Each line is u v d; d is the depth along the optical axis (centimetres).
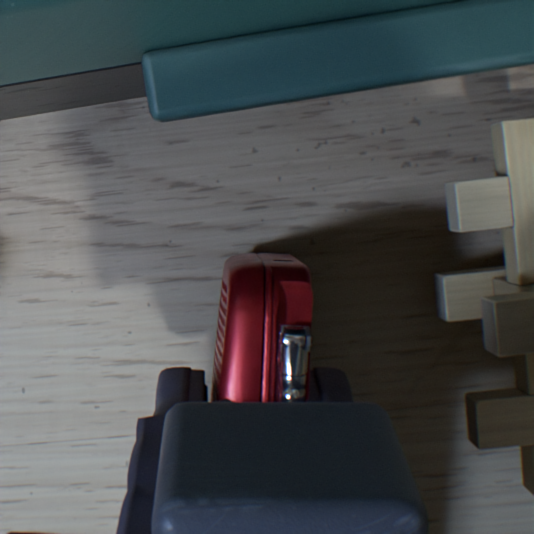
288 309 24.1
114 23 17.8
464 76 30.1
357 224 30.5
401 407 30.0
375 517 11.9
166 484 12.9
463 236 29.9
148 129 31.6
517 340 22.3
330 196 30.6
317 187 30.7
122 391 31.4
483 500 29.5
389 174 30.4
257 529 12.1
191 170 31.3
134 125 31.6
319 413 14.7
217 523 12.1
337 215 30.6
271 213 30.9
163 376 25.9
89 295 31.6
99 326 31.6
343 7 18.3
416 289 30.1
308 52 18.9
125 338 31.4
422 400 29.9
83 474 31.5
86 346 31.6
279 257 27.4
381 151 30.4
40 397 31.8
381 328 30.2
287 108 30.9
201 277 31.1
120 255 31.5
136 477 20.3
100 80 22.9
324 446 13.6
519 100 29.8
